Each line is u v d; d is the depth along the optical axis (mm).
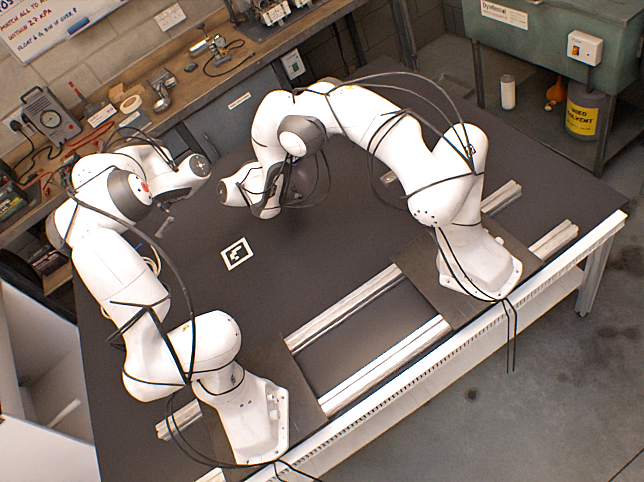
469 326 1099
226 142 2150
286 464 989
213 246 1590
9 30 1887
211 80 1977
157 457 1162
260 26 2145
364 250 1351
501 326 1541
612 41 1351
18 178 2111
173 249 1656
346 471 1641
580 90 1800
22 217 1846
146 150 1107
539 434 1492
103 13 2040
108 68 2232
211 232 1639
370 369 1076
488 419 1583
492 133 1461
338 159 1643
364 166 1573
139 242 1754
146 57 2271
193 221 1714
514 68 2701
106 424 1282
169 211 1801
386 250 1323
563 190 1235
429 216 851
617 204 1149
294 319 1287
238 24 2249
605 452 1382
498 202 1240
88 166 837
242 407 984
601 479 1340
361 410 1065
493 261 1040
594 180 1218
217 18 2334
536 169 1312
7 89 2036
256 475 1051
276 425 1041
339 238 1413
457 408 1645
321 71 2891
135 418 1261
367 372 1075
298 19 2054
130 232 1816
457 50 3013
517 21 1666
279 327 1287
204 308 1428
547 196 1242
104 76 2245
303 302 1312
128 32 2181
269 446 1004
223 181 1304
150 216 1834
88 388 1390
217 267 1519
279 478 984
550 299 1536
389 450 1637
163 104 1992
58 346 2255
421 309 1170
